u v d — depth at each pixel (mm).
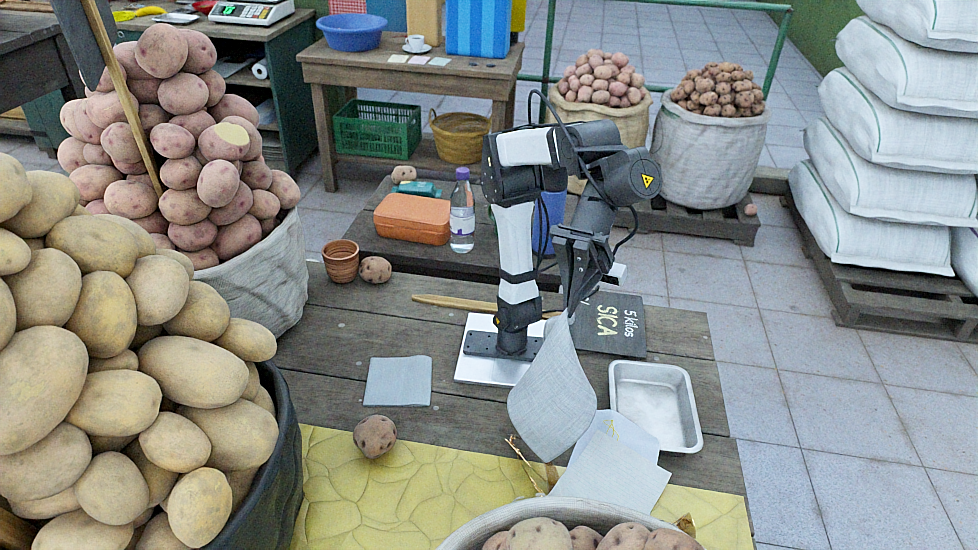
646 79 5429
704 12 7703
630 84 3069
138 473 649
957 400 2345
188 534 653
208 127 1036
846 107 2747
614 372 1226
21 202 589
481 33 3047
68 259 626
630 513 727
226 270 1107
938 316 2570
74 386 590
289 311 1271
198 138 1033
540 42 6311
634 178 793
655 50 6205
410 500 1004
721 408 1194
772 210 3532
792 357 2514
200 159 1059
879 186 2605
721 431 1147
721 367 2452
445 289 1479
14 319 570
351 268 1449
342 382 1218
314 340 1315
